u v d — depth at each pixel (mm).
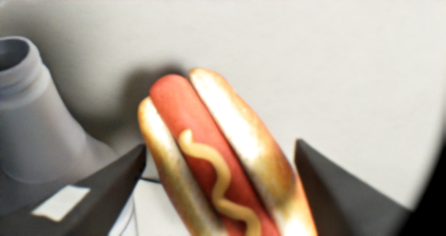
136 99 253
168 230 253
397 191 184
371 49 147
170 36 208
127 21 216
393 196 189
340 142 191
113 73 247
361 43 149
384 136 168
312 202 86
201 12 189
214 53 201
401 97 148
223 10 182
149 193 290
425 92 135
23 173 145
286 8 163
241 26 182
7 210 164
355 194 63
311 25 161
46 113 137
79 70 261
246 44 187
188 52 209
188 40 204
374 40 144
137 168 140
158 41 214
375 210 51
